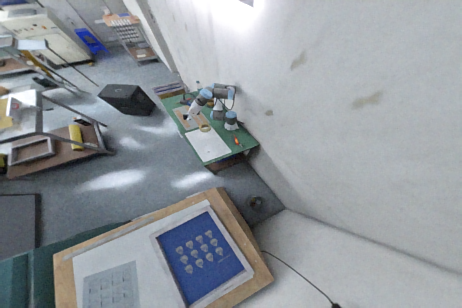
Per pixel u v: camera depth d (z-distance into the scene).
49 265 0.654
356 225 0.628
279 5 0.355
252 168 1.739
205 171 1.708
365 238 0.629
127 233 0.661
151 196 1.546
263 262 0.618
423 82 0.235
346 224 0.692
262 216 1.462
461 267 0.357
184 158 1.794
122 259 0.611
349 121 0.379
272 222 1.281
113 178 1.644
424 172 0.306
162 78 2.660
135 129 2.022
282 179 1.080
